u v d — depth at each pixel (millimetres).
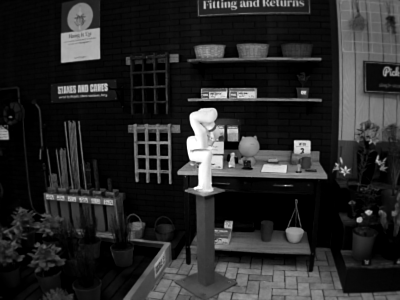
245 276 2875
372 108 3004
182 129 3459
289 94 3166
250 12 3106
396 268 2339
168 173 3572
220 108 3338
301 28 3031
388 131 2854
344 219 2754
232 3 3127
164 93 3437
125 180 3699
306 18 3003
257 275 2883
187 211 3025
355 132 3082
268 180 2824
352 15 2894
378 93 2966
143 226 3451
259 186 2849
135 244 1792
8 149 4016
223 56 3129
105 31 3464
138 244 1788
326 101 3097
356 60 2964
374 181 3006
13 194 4118
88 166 3638
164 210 3655
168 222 3669
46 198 3700
